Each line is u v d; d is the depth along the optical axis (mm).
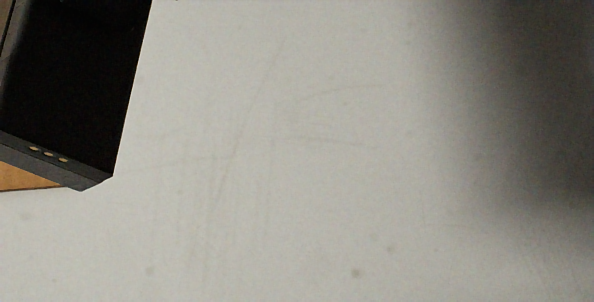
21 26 549
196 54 721
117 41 575
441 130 708
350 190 698
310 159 703
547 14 729
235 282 684
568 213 695
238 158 704
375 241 690
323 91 715
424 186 699
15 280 683
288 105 712
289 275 685
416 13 729
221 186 699
